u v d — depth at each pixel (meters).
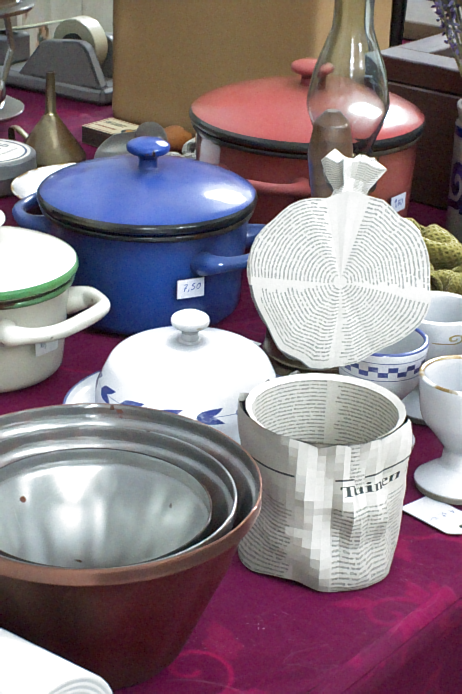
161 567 0.585
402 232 0.748
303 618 0.698
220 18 1.304
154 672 0.643
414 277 0.751
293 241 0.755
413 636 0.696
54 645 0.614
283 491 0.704
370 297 0.754
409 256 0.749
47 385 0.909
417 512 0.785
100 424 0.705
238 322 1.005
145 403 0.805
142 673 0.636
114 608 0.595
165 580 0.594
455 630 0.730
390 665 0.682
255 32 1.286
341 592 0.719
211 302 0.976
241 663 0.664
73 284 0.971
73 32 1.474
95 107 1.460
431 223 1.195
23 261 0.877
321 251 0.754
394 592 0.720
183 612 0.621
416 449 0.851
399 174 1.092
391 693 0.693
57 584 0.579
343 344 0.760
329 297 0.756
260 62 1.292
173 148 1.319
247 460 0.666
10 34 1.396
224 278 0.978
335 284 0.755
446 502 0.795
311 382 0.755
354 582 0.716
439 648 0.721
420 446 0.854
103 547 0.693
